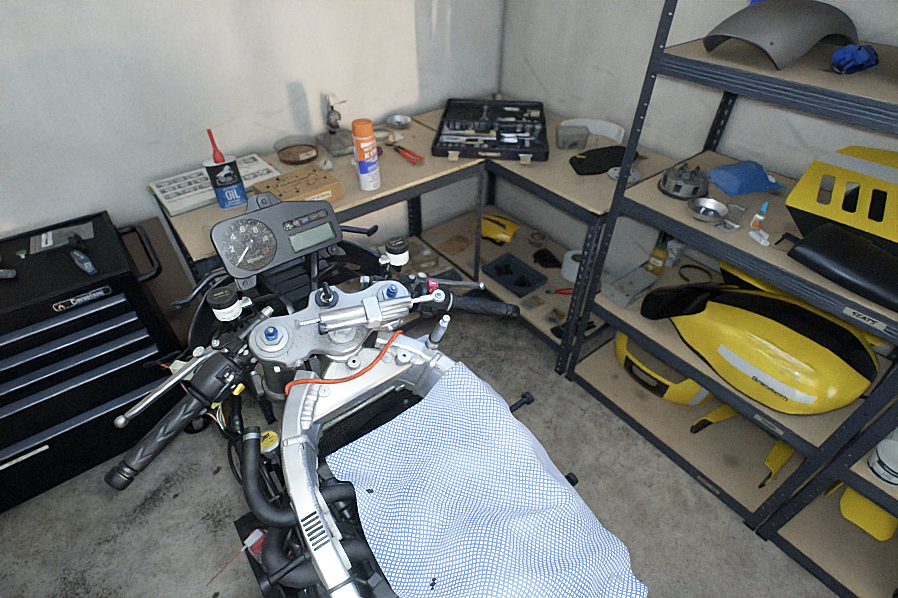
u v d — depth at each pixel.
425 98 2.339
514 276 2.466
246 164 1.853
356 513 0.790
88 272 1.393
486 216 2.754
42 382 1.427
